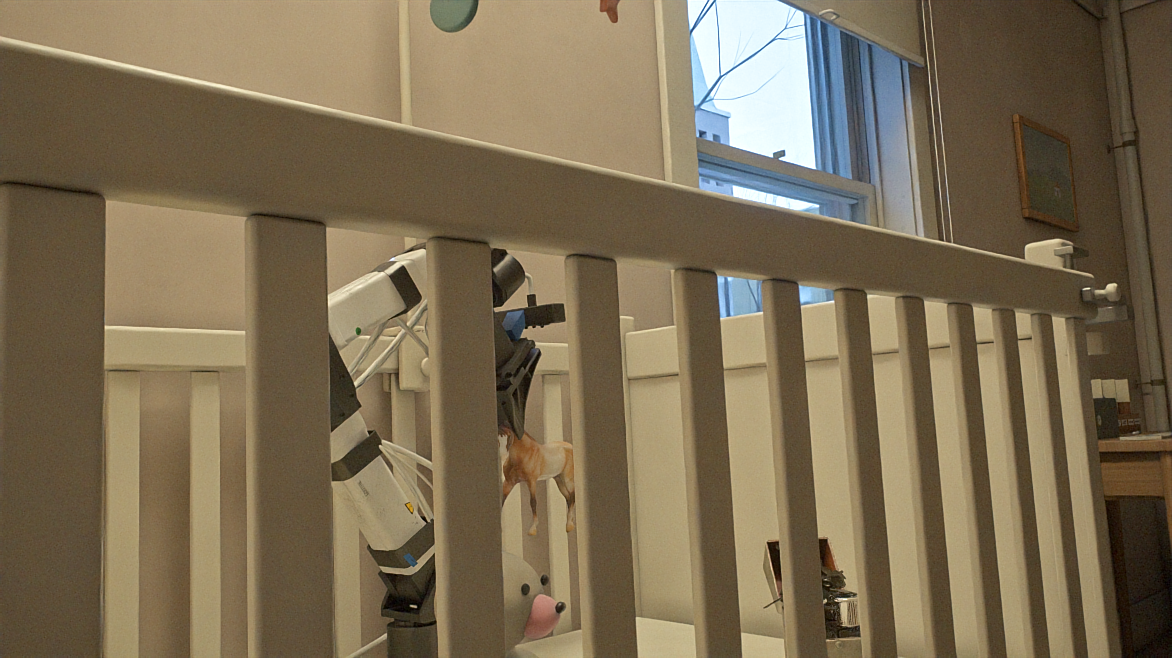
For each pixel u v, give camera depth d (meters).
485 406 0.444
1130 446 2.309
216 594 1.102
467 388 0.438
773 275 0.610
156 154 0.346
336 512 1.218
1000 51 3.030
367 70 1.386
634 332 1.578
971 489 0.776
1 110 0.313
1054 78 3.338
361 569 1.285
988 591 0.771
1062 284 0.942
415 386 1.294
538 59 1.625
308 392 0.384
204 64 1.217
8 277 0.315
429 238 0.442
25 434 0.313
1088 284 0.992
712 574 0.540
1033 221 3.052
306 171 0.387
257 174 0.372
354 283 1.070
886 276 0.703
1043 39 3.308
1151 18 3.622
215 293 1.192
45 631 0.310
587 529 0.480
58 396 0.321
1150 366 3.494
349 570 1.220
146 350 1.073
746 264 0.586
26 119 0.318
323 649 0.375
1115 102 3.704
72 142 0.327
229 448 1.181
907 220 2.508
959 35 2.828
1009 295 0.851
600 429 0.493
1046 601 1.081
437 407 0.429
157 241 1.151
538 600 0.736
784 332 0.617
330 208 0.393
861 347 0.680
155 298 1.141
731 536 0.556
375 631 1.289
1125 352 3.512
